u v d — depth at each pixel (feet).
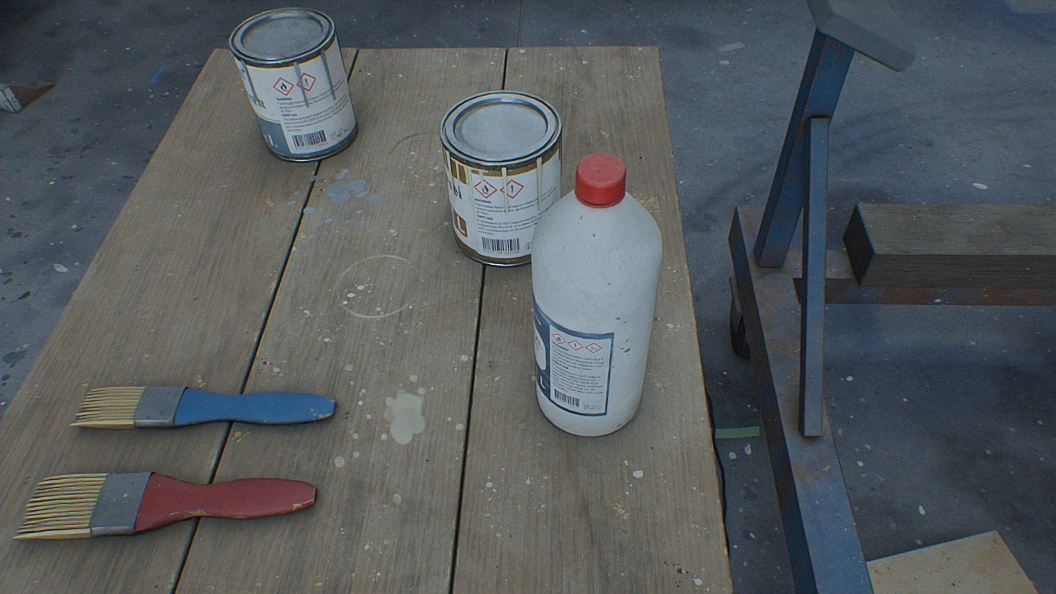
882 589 4.275
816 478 3.852
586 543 1.811
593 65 3.158
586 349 1.695
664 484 1.905
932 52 7.942
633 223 1.535
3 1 9.335
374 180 2.713
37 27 8.888
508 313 2.289
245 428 2.050
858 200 6.491
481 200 2.208
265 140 2.803
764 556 4.493
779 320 4.531
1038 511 4.621
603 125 2.886
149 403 2.053
